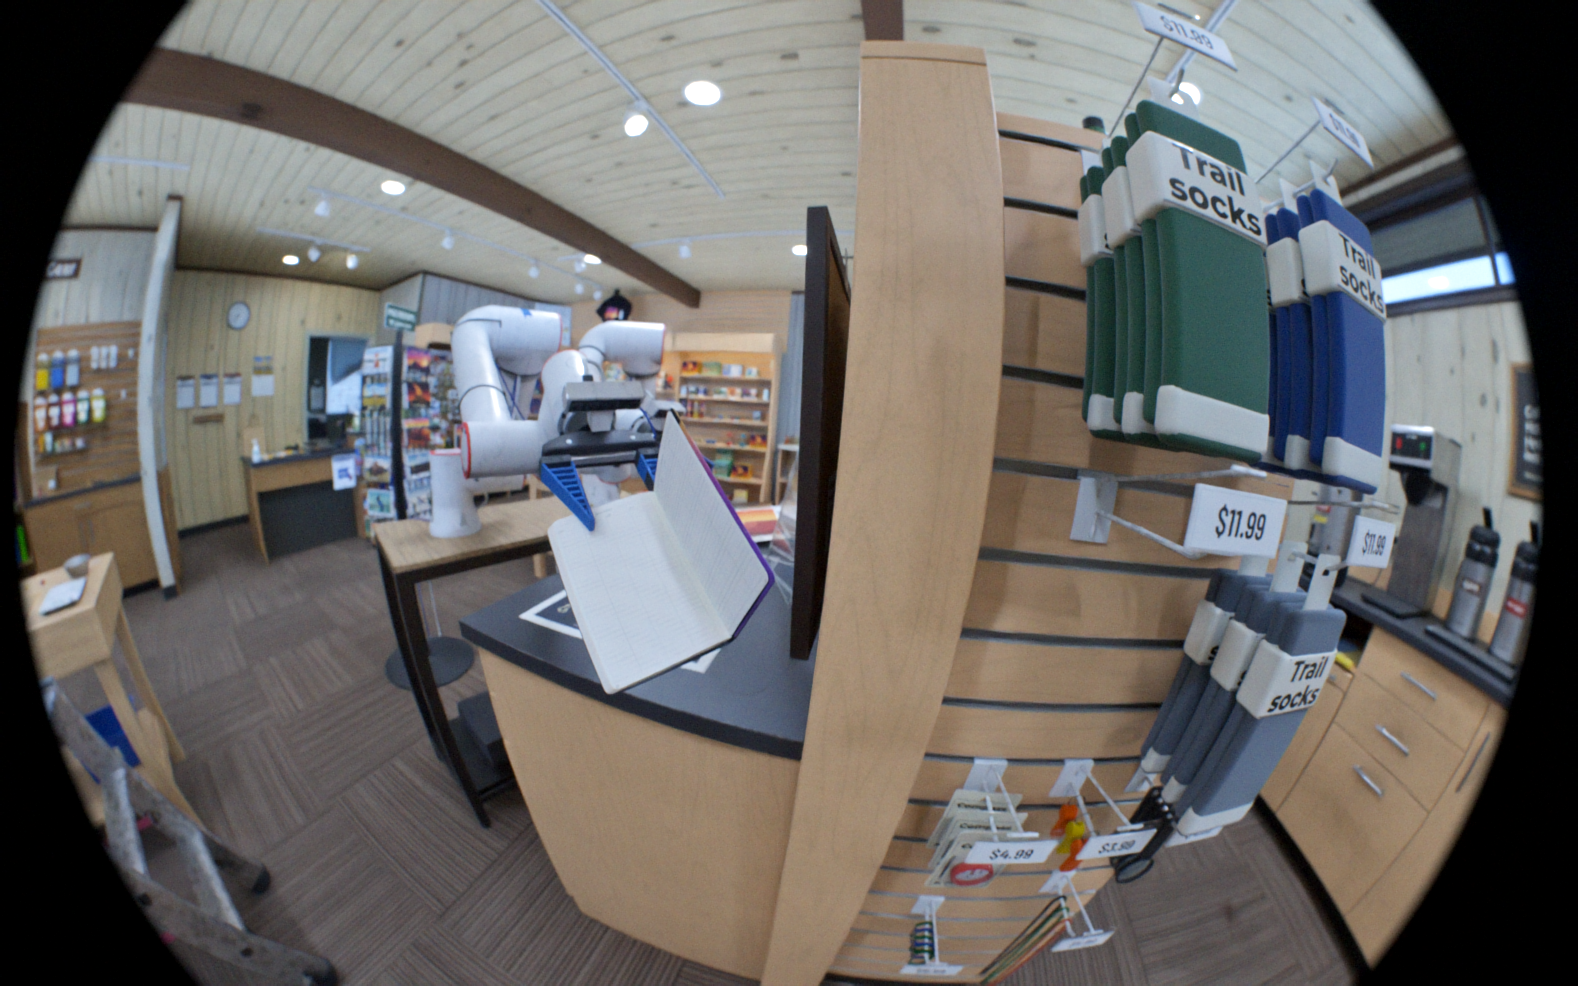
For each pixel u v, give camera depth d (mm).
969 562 276
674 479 376
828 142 1792
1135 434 194
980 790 351
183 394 1298
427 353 1313
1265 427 133
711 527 334
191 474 1495
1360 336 91
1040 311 285
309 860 382
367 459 1185
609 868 545
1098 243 213
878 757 316
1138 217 155
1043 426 299
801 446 333
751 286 4724
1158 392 161
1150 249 154
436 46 726
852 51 1094
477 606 2088
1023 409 302
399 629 898
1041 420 299
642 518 408
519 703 501
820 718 323
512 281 4206
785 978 441
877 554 291
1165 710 257
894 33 820
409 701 1197
